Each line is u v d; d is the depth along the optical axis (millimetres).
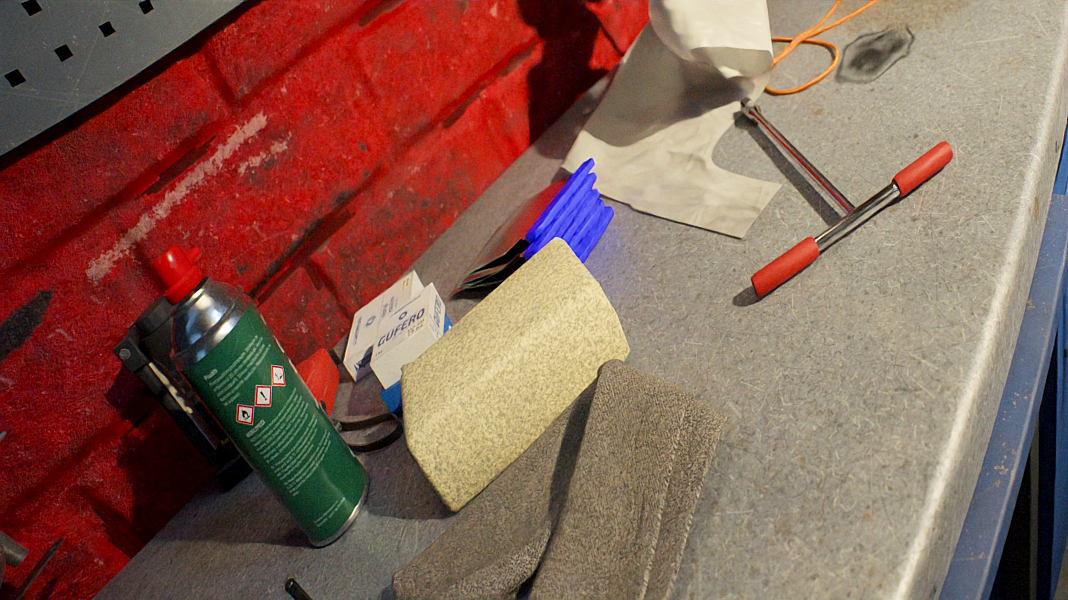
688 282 459
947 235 377
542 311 392
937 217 394
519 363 375
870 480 278
